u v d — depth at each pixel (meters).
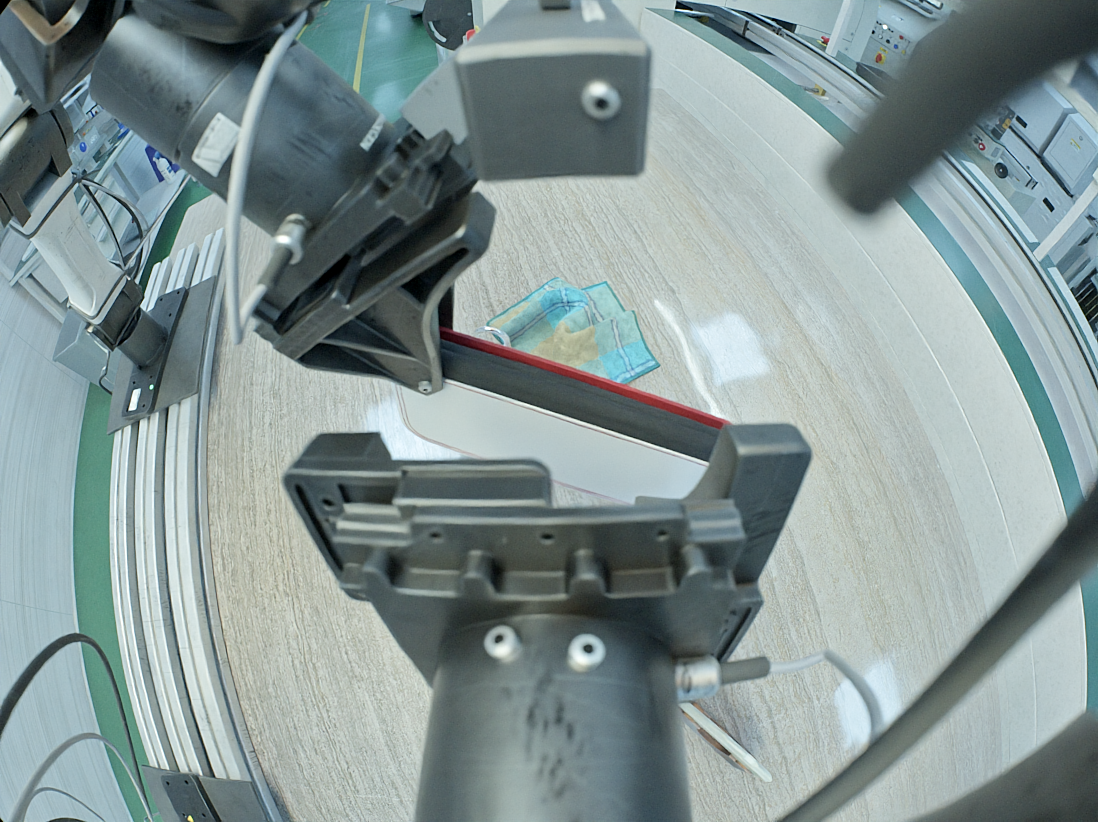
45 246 0.150
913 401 0.552
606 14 0.059
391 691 0.324
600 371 0.436
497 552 0.076
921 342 0.507
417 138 0.105
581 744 0.057
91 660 0.810
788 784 0.280
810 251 0.555
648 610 0.078
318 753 0.288
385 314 0.153
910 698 0.304
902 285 0.513
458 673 0.074
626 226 0.551
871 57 1.296
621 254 0.528
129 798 0.571
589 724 0.060
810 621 0.353
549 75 0.051
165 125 0.066
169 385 0.391
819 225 0.648
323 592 0.357
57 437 1.039
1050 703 0.218
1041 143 0.994
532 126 0.059
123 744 0.691
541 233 0.540
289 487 0.084
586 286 0.504
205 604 0.324
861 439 0.433
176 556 0.320
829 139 0.534
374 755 0.295
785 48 0.805
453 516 0.072
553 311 0.460
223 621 0.333
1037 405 0.329
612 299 0.492
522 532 0.073
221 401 0.435
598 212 0.561
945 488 0.407
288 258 0.103
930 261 0.443
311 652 0.332
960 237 0.636
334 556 0.100
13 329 0.751
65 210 0.155
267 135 0.084
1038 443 0.316
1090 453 0.357
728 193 0.597
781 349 0.478
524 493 0.078
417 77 2.306
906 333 0.534
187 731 0.243
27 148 0.078
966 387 0.437
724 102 0.739
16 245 0.695
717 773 0.293
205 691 0.266
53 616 0.734
